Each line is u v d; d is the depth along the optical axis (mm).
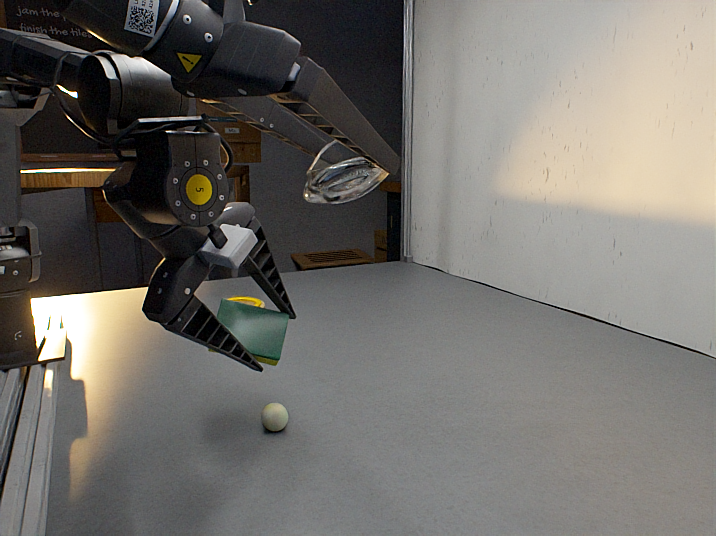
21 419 571
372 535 439
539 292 1135
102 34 316
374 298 1165
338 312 1062
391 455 556
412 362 805
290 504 478
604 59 948
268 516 462
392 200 2366
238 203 558
